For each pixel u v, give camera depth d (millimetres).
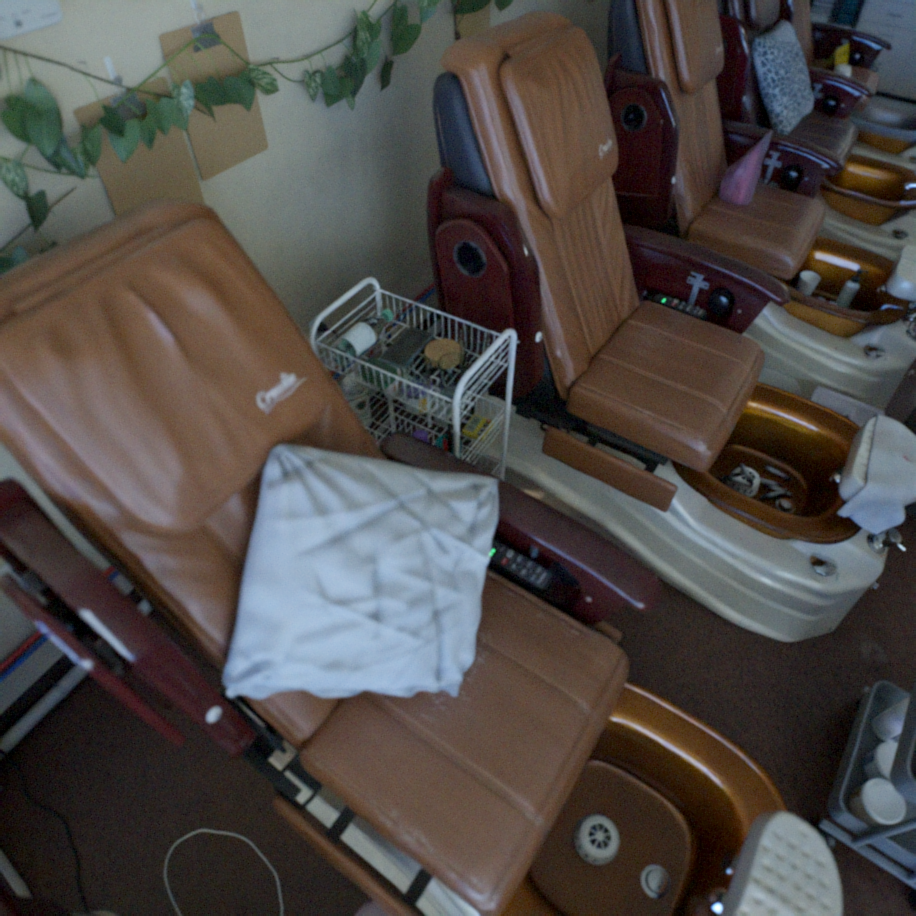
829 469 1797
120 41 1166
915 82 4643
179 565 940
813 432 1834
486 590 1267
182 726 1656
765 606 1750
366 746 1065
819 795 1529
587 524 2049
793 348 2347
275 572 922
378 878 1423
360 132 1871
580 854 1237
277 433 996
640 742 1262
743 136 2478
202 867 1434
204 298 901
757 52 2698
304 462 982
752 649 1797
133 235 916
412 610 950
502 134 1363
